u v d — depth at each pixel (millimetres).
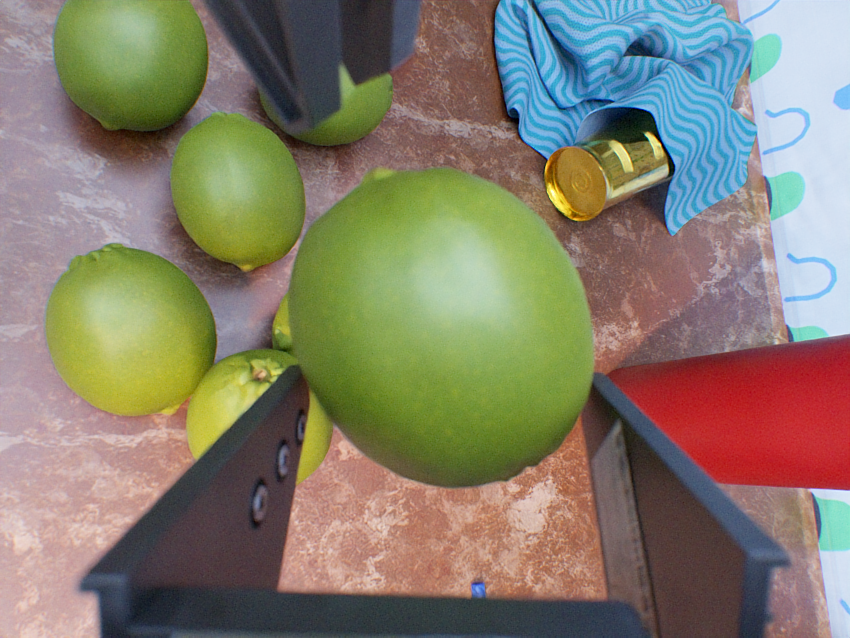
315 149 334
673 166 419
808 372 283
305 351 110
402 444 106
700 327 479
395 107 368
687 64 469
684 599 77
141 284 221
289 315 115
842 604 481
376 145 355
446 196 103
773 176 568
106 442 254
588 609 61
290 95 89
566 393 108
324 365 107
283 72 80
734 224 534
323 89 82
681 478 80
